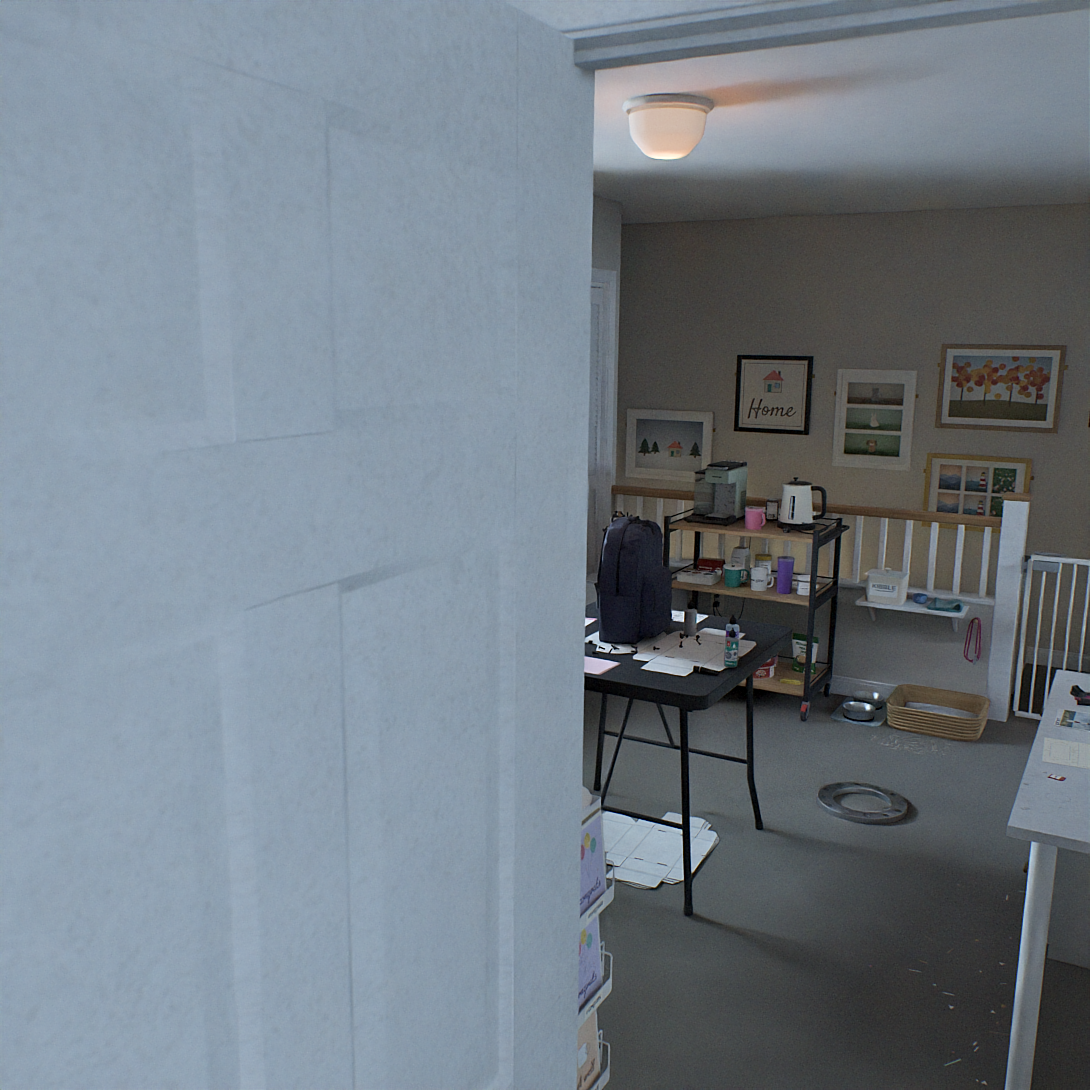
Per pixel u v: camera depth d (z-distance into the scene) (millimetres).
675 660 3364
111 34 568
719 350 6485
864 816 3940
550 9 1028
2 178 523
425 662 908
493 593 1009
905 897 3398
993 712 5001
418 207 833
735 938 3154
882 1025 2761
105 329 586
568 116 1031
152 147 602
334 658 791
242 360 676
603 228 5450
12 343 537
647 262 6619
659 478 6796
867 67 2787
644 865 3567
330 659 787
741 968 3004
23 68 532
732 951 3087
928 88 3011
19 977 578
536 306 1012
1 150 521
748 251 6298
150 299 611
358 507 798
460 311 902
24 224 536
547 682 1114
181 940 684
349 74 740
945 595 5010
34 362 549
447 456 900
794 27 968
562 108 1018
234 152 653
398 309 823
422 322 854
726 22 974
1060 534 5722
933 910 3322
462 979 1021
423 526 878
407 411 850
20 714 568
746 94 3109
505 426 983
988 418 5793
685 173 4603
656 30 1002
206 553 665
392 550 843
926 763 4480
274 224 690
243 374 678
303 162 708
